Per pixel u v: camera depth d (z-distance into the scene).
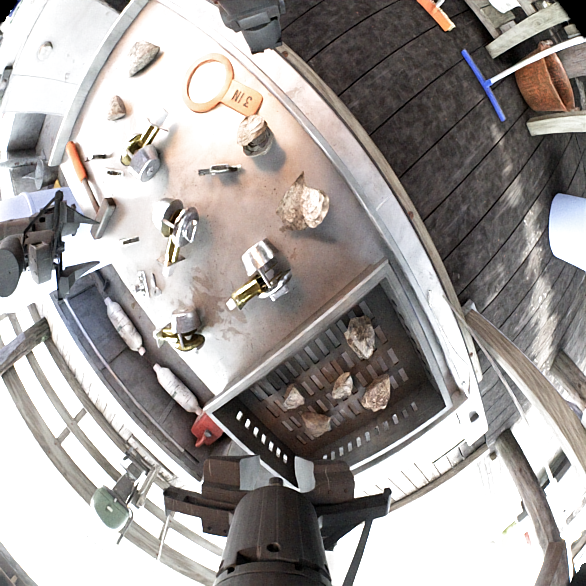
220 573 0.060
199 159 0.324
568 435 0.246
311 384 0.428
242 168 0.324
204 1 0.433
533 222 0.865
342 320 0.379
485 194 0.908
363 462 0.388
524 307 1.054
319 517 0.114
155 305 0.422
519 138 0.719
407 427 0.365
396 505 1.823
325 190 0.322
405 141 0.915
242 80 0.276
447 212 0.989
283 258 0.363
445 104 0.797
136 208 0.361
